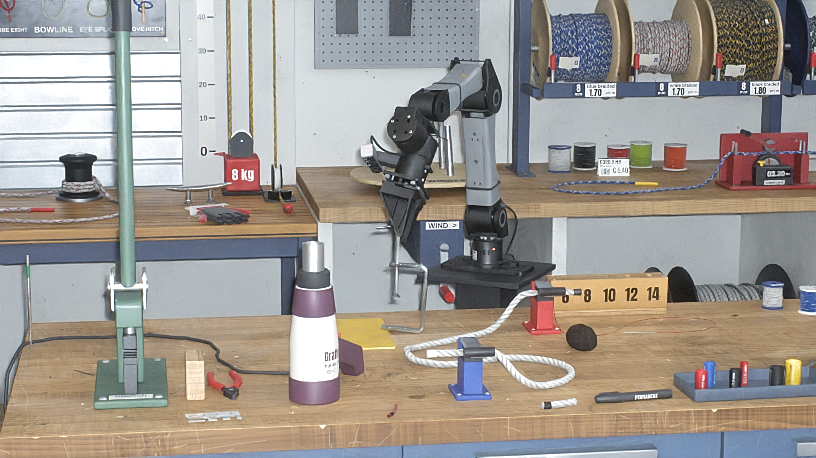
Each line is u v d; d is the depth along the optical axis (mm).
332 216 4553
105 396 2819
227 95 5074
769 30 5085
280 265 5276
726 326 3366
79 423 2720
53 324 3359
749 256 5430
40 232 4494
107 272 5199
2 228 4512
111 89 5314
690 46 5104
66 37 5048
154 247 4582
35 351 3156
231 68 5144
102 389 2860
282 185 5222
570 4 5291
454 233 4617
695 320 3413
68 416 2756
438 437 2750
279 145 5208
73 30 5046
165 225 4564
